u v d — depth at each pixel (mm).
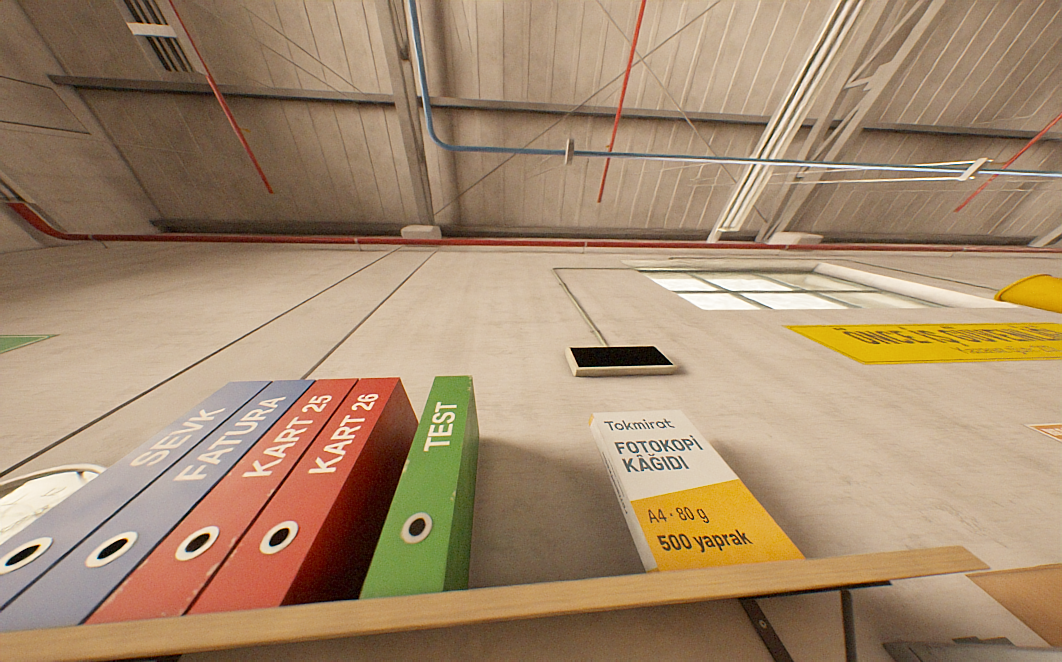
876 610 390
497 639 355
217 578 232
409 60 2346
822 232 3718
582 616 376
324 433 372
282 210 3129
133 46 2338
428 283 1692
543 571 420
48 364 854
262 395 435
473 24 2411
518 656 342
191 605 219
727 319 1312
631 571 423
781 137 1541
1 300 1287
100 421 658
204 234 3086
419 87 2623
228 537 259
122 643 195
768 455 621
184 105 2571
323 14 2317
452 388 463
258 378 819
